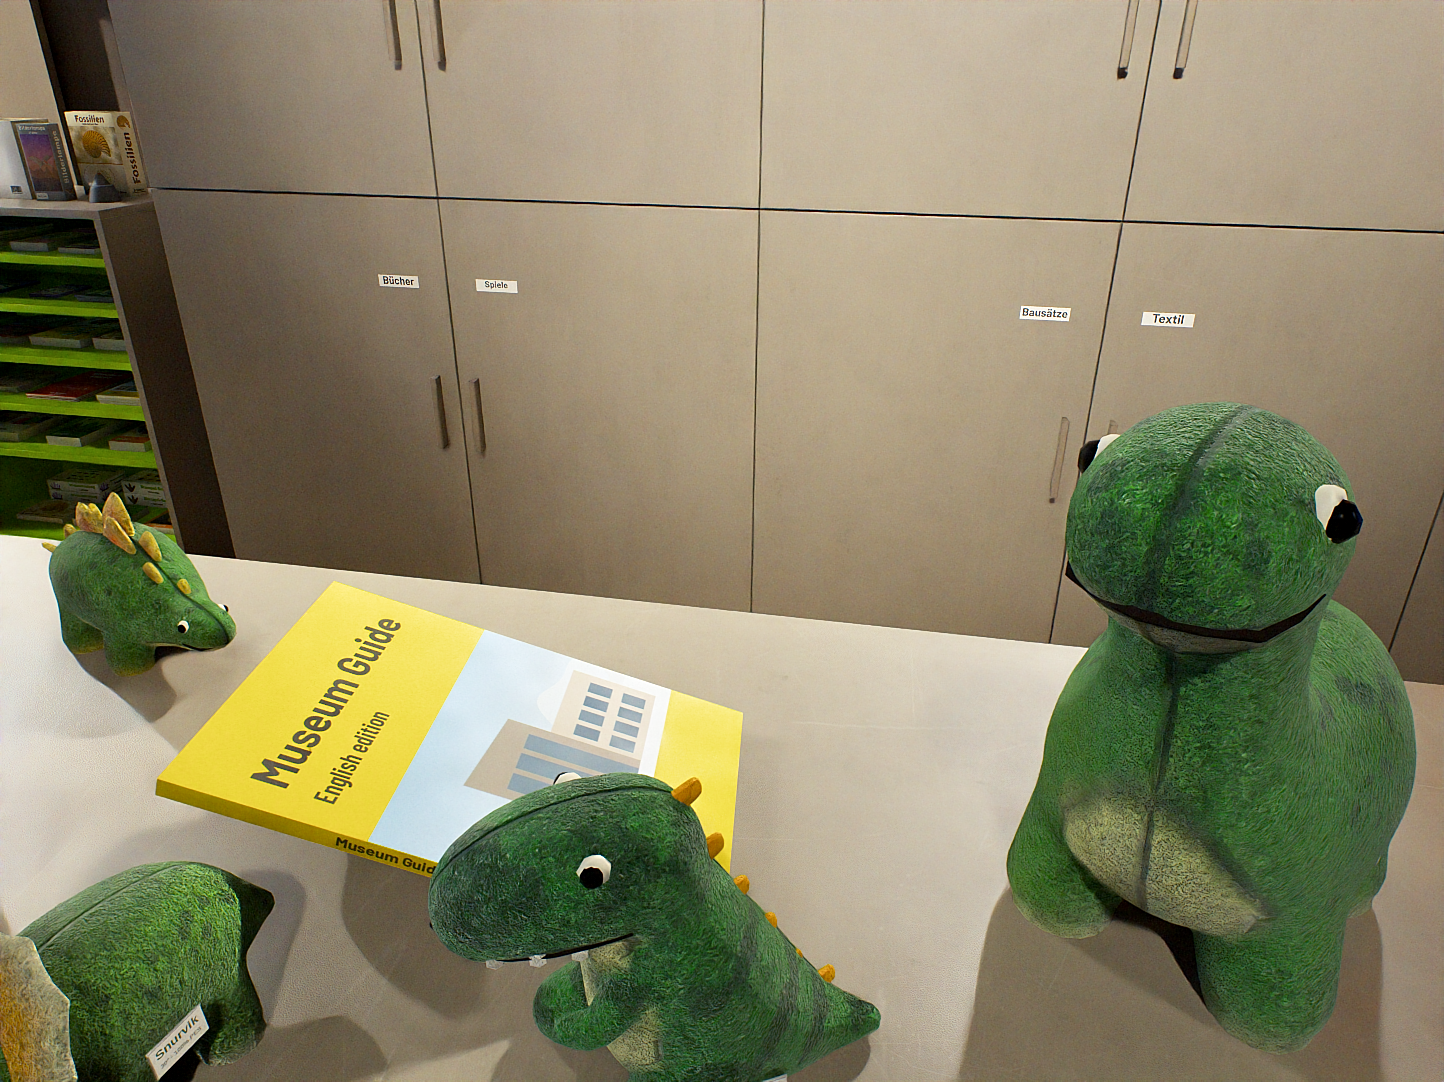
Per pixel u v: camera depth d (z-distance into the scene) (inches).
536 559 91.96
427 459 89.65
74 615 21.59
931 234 73.20
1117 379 75.05
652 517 87.74
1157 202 69.43
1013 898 15.66
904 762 18.80
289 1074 12.92
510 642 19.13
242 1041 13.04
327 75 76.77
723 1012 11.25
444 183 78.60
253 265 84.81
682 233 76.67
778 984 11.88
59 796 17.74
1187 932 15.16
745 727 19.75
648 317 80.04
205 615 20.48
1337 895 12.37
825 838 16.94
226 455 93.69
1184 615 8.48
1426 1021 13.78
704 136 73.35
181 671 21.39
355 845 14.02
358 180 79.85
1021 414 77.57
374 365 86.64
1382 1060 13.23
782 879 16.08
